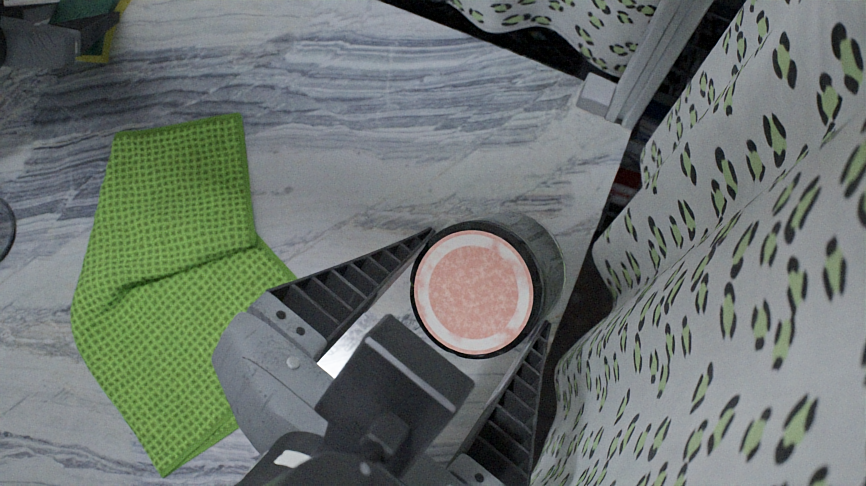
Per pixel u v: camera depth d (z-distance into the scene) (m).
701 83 0.644
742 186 0.468
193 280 0.817
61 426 0.796
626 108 0.821
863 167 0.235
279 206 0.837
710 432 0.314
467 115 0.853
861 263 0.227
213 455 0.788
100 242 0.812
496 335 0.465
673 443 0.358
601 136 0.846
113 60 0.873
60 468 0.787
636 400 0.476
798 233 0.273
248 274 0.820
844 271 0.238
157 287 0.816
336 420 0.325
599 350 0.593
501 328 0.464
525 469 0.401
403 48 0.869
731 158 0.471
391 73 0.863
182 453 0.782
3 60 0.722
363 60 0.867
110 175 0.832
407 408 0.311
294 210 0.835
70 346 0.811
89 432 0.794
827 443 0.211
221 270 0.821
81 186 0.845
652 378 0.452
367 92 0.859
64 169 0.849
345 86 0.861
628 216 0.683
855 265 0.231
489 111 0.853
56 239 0.834
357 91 0.860
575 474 0.557
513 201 0.834
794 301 0.273
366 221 0.832
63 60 0.730
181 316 0.810
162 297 0.814
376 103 0.857
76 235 0.834
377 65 0.865
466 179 0.839
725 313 0.339
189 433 0.786
